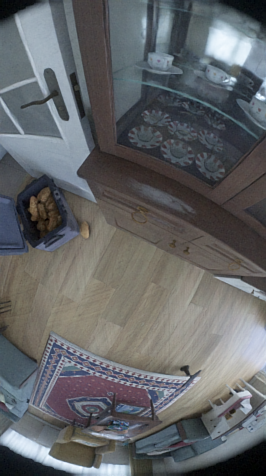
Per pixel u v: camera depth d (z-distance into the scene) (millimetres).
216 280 1175
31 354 1002
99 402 881
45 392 856
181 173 402
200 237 518
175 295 1158
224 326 1092
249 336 1044
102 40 78
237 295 1145
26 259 1189
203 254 721
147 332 1101
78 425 658
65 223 956
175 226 547
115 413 573
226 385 867
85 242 1222
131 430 423
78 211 1264
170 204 440
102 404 872
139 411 737
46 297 1137
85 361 1023
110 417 497
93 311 1130
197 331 1094
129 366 1030
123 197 539
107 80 184
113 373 1001
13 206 950
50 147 621
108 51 107
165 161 396
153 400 899
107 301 1147
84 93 557
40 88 237
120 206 627
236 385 857
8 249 735
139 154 409
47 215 1126
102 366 1017
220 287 1163
